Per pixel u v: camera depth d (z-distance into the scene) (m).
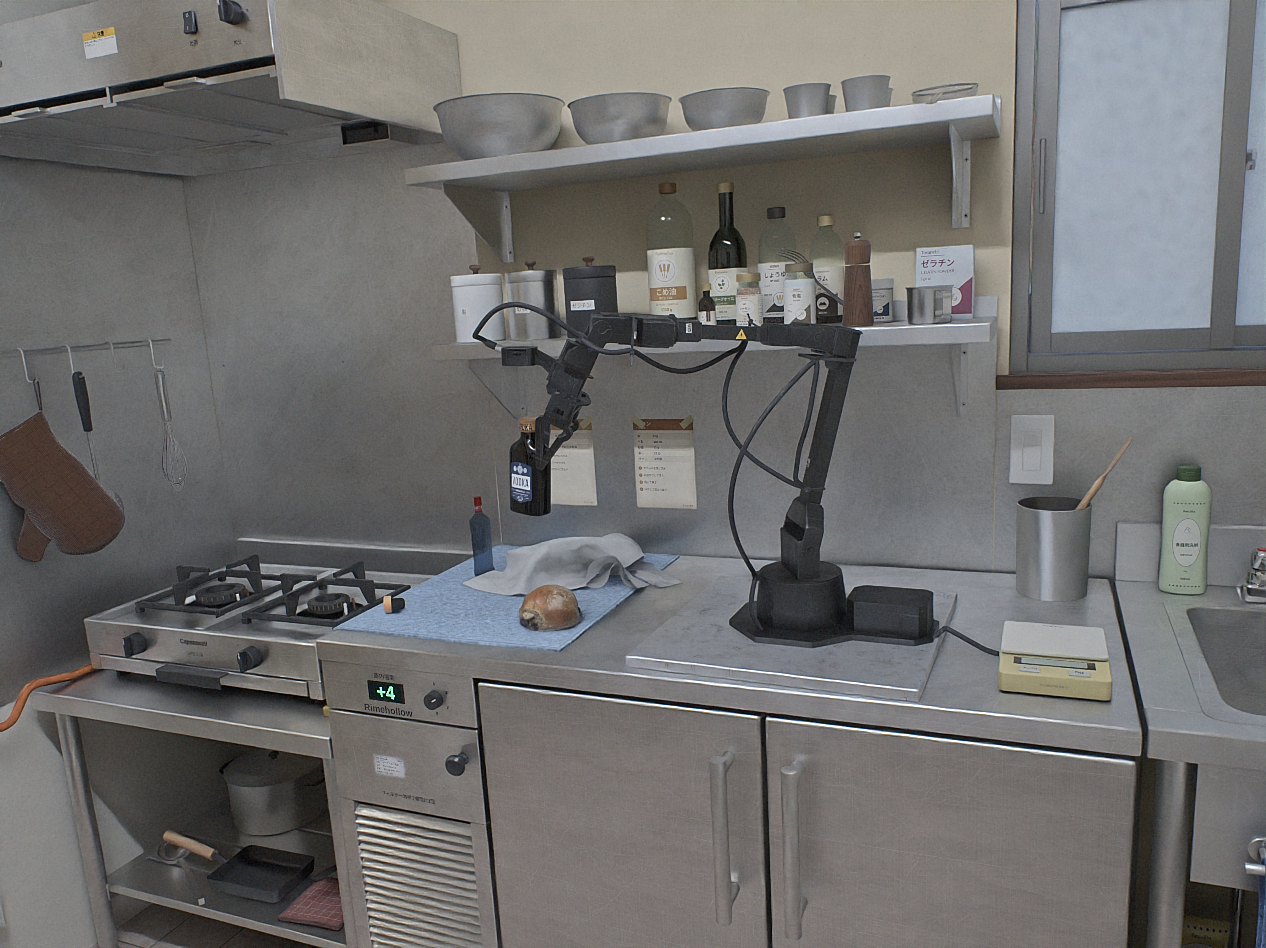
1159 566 1.600
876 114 1.416
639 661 1.369
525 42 1.868
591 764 1.411
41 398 1.958
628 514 1.989
